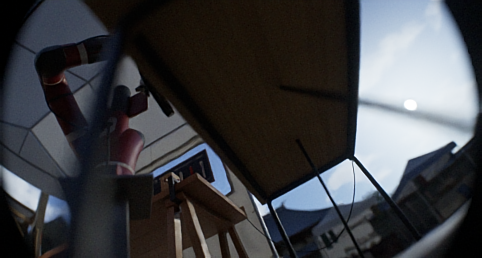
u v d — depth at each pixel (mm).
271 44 451
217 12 372
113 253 458
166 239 1116
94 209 94
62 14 1225
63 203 90
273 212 881
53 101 777
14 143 1696
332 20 457
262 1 384
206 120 501
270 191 919
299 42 470
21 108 1641
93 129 126
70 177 100
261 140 660
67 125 790
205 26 382
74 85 1821
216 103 508
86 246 80
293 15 422
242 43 428
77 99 1910
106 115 143
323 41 488
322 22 453
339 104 669
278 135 672
